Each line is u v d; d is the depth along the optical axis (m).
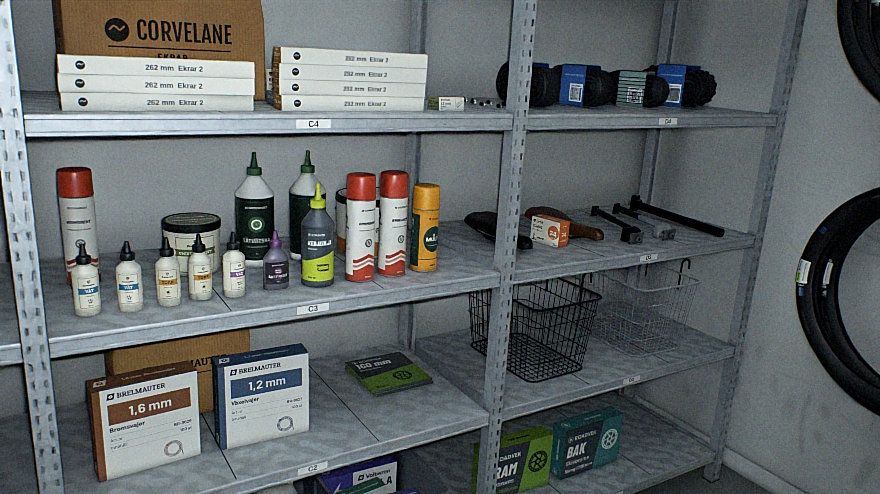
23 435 1.573
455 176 2.160
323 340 2.066
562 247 1.934
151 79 1.213
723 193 2.451
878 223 2.018
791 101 2.205
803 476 2.298
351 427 1.681
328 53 1.379
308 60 1.362
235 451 1.556
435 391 1.881
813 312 1.943
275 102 1.380
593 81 1.854
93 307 1.286
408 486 2.032
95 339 1.228
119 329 1.243
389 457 2.053
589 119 1.701
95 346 1.231
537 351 2.172
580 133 2.384
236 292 1.419
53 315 1.284
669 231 2.066
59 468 1.249
